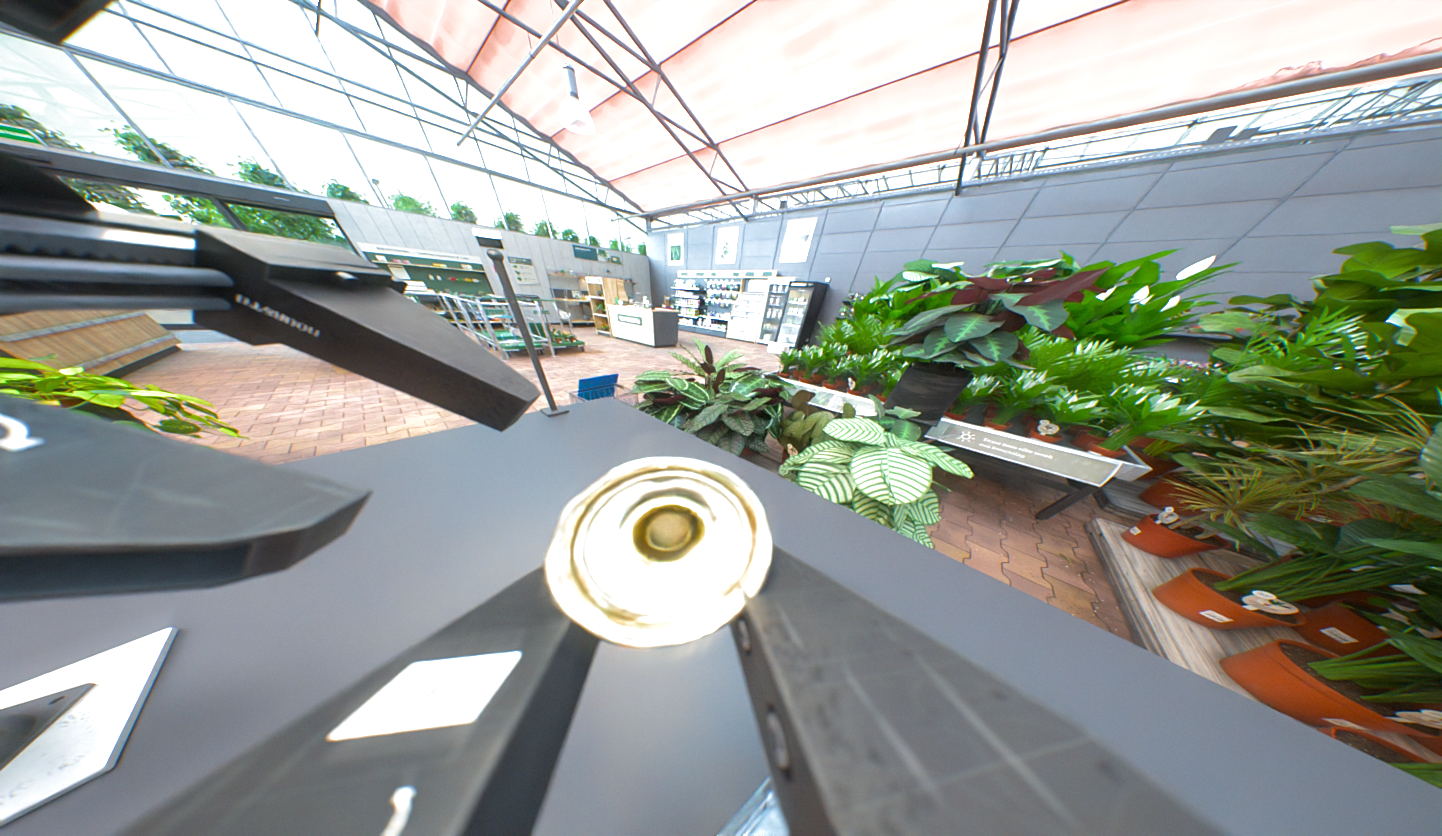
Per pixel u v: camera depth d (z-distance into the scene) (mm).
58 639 258
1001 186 3730
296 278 77
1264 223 2798
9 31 2814
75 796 184
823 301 5872
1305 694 701
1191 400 1568
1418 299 1265
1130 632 969
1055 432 1351
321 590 313
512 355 4136
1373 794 224
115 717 212
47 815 177
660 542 91
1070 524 1482
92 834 173
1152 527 1215
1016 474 1472
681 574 64
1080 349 1656
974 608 345
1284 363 1255
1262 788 223
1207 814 209
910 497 726
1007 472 1494
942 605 346
